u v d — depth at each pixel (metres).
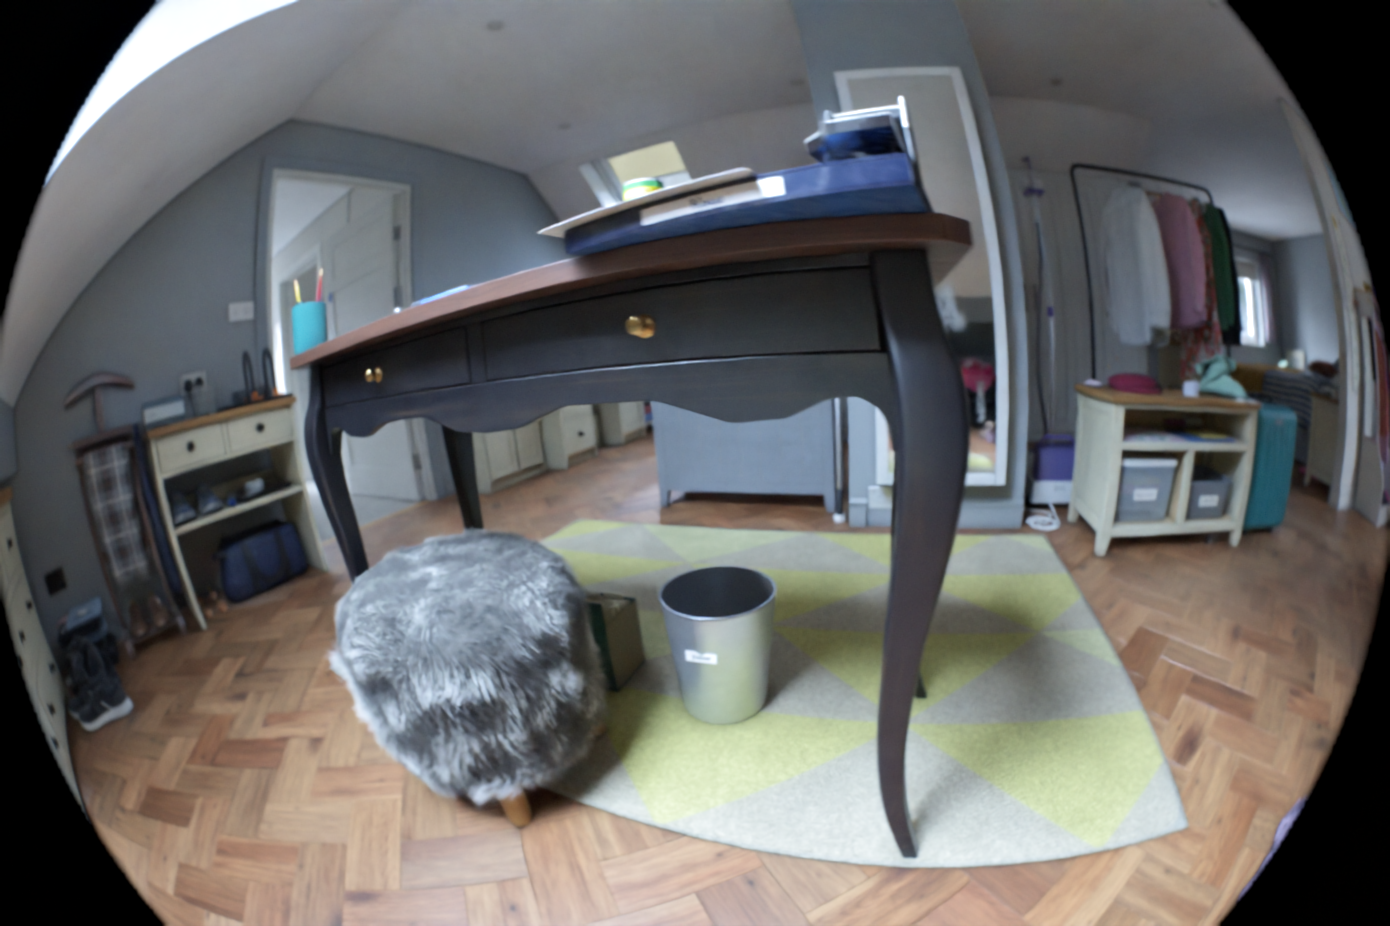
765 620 0.874
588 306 0.523
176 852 0.266
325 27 0.828
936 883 0.455
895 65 1.403
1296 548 0.768
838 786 0.699
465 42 1.518
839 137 0.338
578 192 3.610
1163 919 0.165
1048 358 2.802
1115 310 1.736
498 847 0.593
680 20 1.654
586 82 2.170
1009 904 0.368
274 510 1.807
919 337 0.392
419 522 2.418
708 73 2.205
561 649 0.686
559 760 0.661
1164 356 2.450
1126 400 1.150
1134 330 1.544
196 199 1.168
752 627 0.852
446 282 2.859
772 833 0.619
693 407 0.506
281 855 0.428
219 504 1.298
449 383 0.630
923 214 0.338
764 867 0.558
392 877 0.478
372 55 1.348
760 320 0.459
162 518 1.137
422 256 2.641
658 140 3.065
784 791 0.709
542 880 0.535
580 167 3.381
